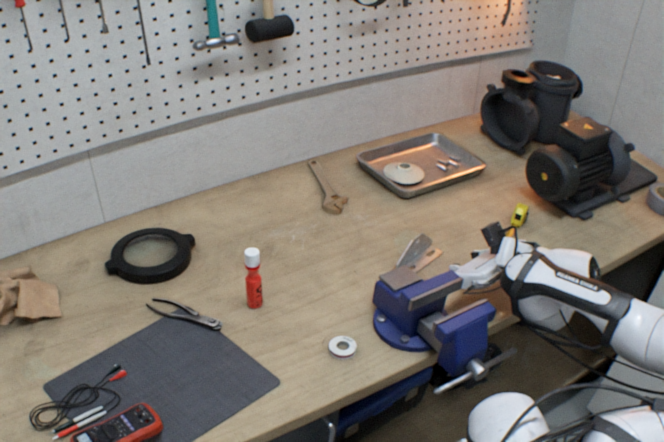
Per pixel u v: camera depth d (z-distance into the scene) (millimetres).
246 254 1272
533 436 749
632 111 1809
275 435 1187
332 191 1647
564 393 2205
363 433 1901
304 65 1536
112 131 1437
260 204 1641
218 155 1650
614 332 923
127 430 1119
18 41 1185
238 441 1150
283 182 1706
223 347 1307
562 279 999
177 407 1208
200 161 1638
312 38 1488
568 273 998
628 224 1525
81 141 1419
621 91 1813
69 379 1270
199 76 1435
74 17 1202
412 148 1788
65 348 1332
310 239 1532
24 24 1116
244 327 1346
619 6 1656
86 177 1519
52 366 1299
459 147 1734
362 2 1467
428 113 1874
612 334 926
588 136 1394
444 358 1181
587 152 1423
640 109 1775
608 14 1707
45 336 1360
